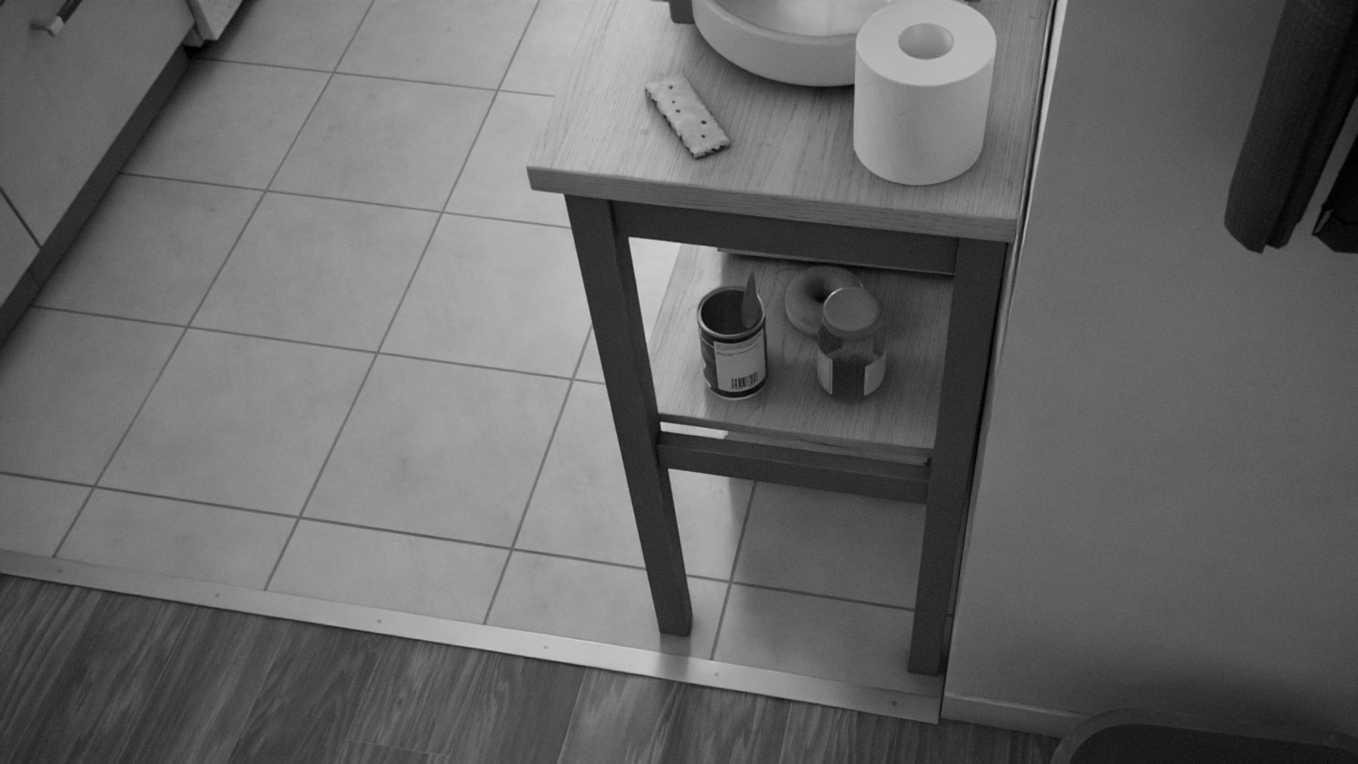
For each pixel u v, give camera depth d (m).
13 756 1.799
